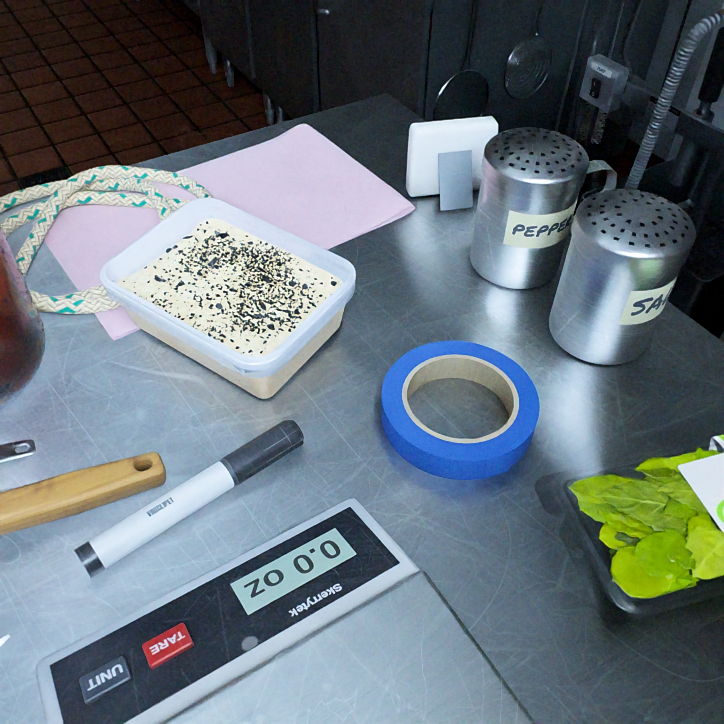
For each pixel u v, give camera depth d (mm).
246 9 2153
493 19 1524
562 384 462
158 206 559
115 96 2603
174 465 414
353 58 1723
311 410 444
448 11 1449
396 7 1497
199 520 389
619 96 1351
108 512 392
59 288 518
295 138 657
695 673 338
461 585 366
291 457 419
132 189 587
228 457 397
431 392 456
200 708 276
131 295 437
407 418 416
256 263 477
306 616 318
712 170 1247
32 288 518
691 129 1258
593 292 437
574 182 464
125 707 292
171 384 457
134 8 3167
